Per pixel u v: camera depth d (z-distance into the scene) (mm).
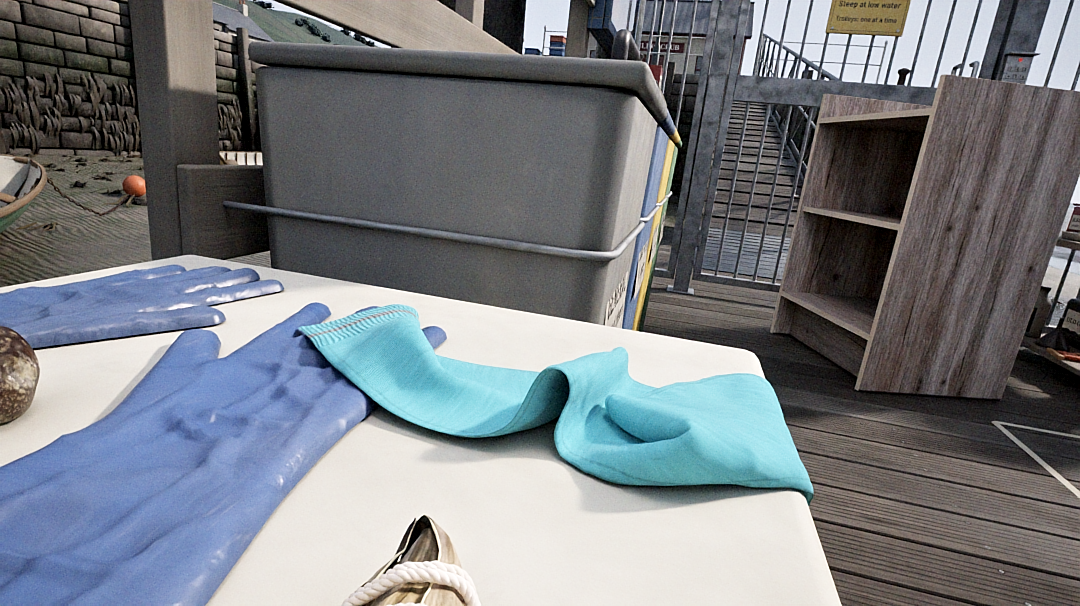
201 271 402
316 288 418
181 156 548
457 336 344
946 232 1665
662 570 162
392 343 253
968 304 1735
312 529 165
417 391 242
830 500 1170
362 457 204
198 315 314
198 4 537
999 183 1631
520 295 526
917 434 1528
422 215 532
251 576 145
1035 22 2322
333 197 554
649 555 168
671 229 5899
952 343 1770
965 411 1725
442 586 104
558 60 457
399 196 533
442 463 206
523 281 521
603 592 152
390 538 164
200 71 552
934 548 1044
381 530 167
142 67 525
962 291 1721
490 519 177
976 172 1618
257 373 252
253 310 354
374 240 554
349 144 533
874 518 1121
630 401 236
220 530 148
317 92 528
